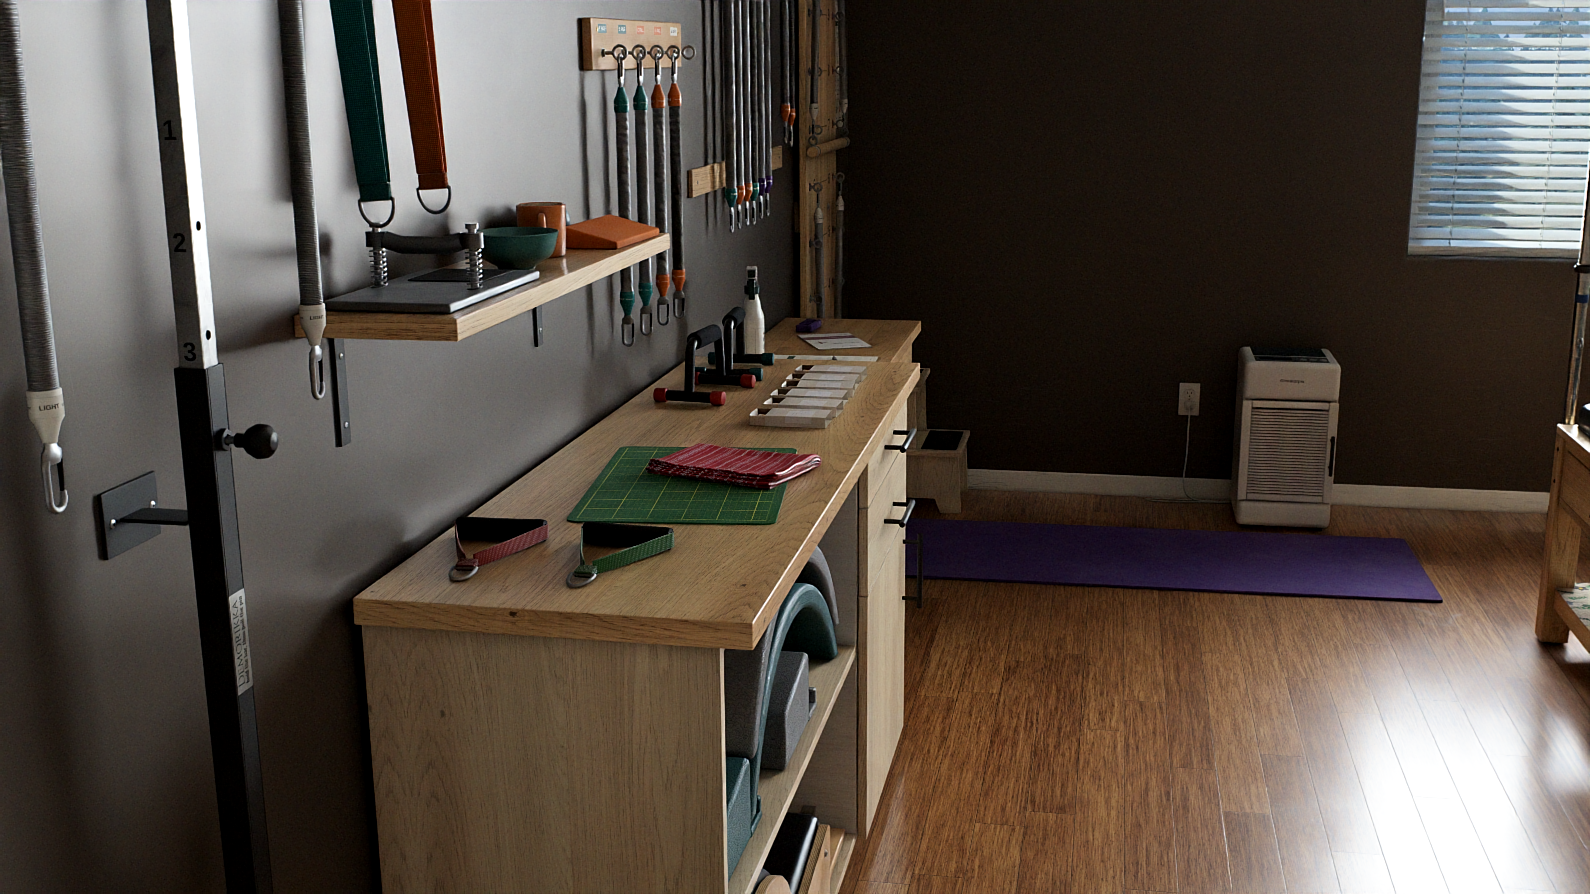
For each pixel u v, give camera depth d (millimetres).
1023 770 3543
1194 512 5516
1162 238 5509
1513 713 3820
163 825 1627
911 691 3987
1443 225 5376
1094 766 3560
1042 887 3044
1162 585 4733
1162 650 4247
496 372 2477
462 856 2068
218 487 1507
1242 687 3995
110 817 1537
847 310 5771
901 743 3687
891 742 3452
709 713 1954
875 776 3218
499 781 2032
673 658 1946
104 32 1480
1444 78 5298
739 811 2191
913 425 5474
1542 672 4071
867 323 4476
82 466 1475
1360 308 5438
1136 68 5395
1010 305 5662
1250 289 5493
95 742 1510
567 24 2730
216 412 1498
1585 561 4953
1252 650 4241
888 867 3124
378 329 1832
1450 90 5306
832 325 4447
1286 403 5191
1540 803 3360
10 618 1383
